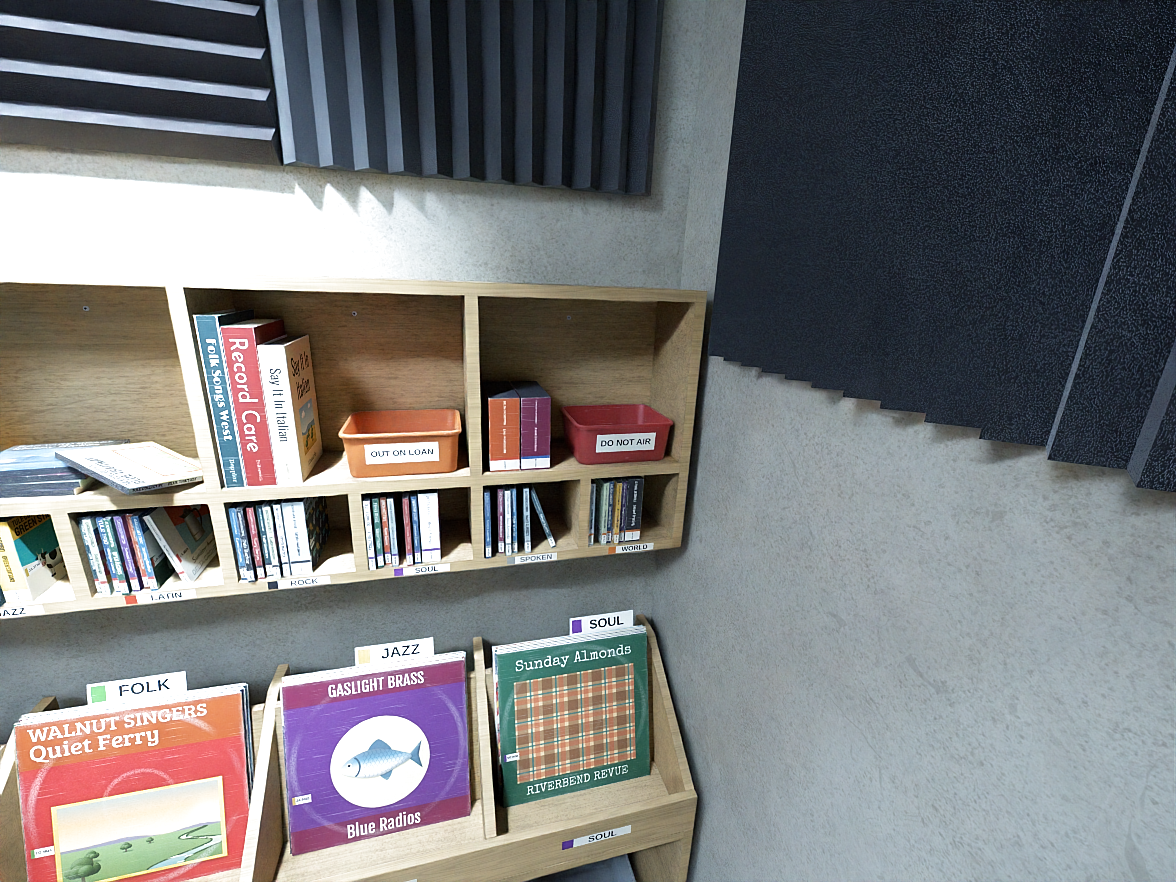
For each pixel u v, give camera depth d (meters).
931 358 0.472
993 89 0.409
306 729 0.915
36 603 0.730
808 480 0.676
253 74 0.727
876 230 0.494
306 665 1.048
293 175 0.798
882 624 0.568
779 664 0.754
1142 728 0.355
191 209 0.778
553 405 1.013
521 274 0.930
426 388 0.940
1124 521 0.360
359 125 0.772
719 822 0.952
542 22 0.805
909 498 0.528
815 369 0.583
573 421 0.903
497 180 0.844
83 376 0.800
